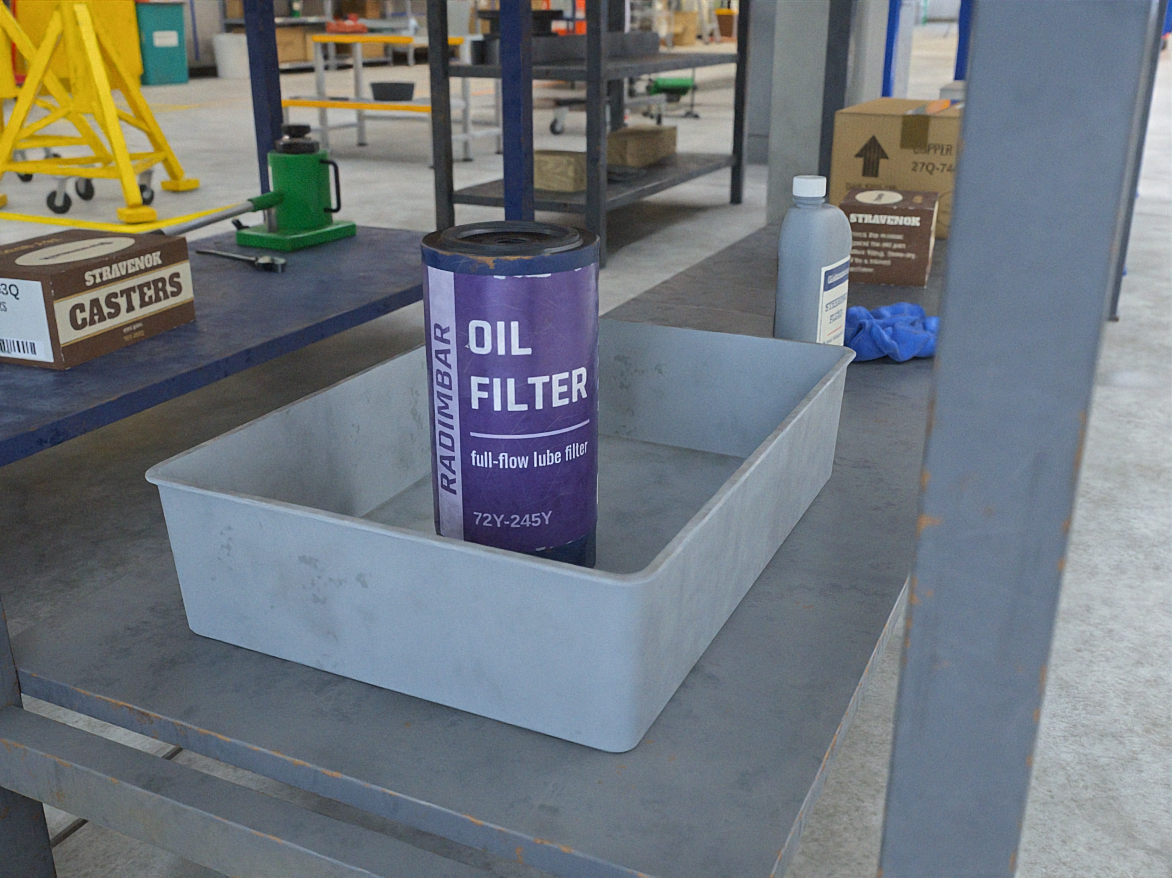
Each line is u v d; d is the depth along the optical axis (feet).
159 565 2.929
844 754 3.382
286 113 16.050
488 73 9.462
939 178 6.895
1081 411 1.208
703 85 31.049
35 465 5.487
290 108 24.123
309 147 7.061
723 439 3.615
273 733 2.256
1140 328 7.834
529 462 2.505
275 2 36.365
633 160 11.428
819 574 2.888
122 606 2.729
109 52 12.189
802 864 2.949
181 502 2.456
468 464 2.525
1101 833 3.058
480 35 16.022
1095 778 3.276
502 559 2.103
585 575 2.037
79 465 5.488
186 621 2.664
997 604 1.313
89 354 4.825
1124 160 1.117
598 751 2.203
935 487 1.301
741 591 2.722
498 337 2.403
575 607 2.096
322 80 16.636
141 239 5.256
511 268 2.353
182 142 18.229
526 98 6.896
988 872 1.427
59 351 4.680
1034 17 1.111
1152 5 1.069
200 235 10.924
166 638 2.592
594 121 9.127
